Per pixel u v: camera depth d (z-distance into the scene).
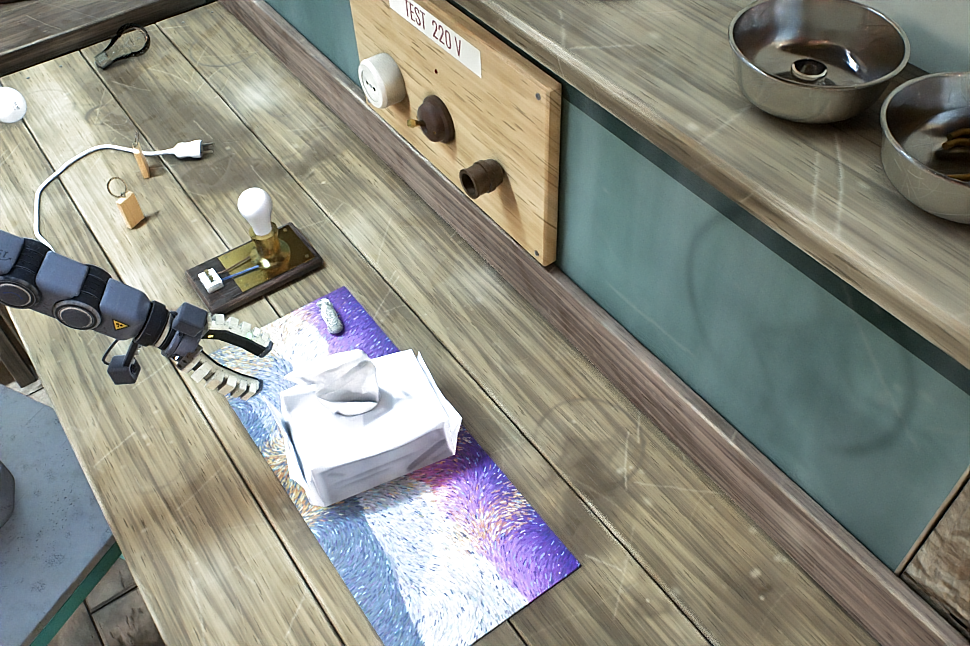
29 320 1.211
